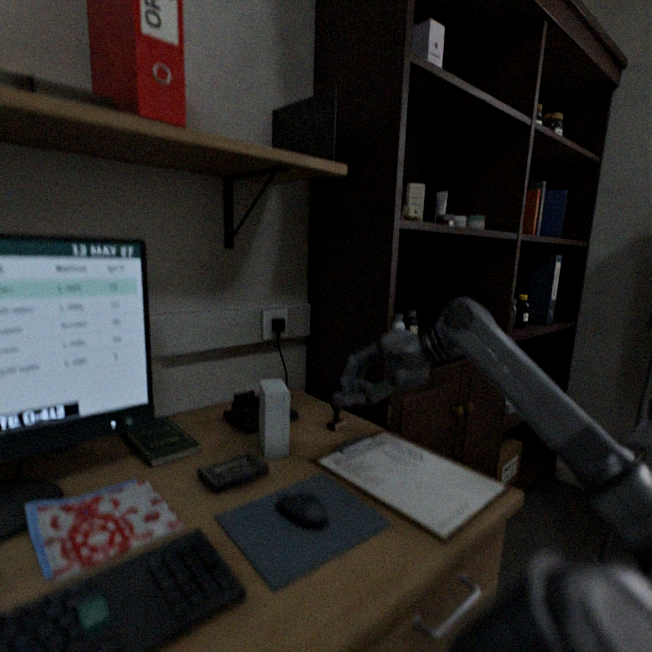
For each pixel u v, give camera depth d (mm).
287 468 818
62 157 826
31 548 581
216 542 608
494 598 260
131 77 644
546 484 2161
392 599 522
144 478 764
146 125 649
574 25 1451
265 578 542
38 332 644
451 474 812
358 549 606
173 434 911
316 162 881
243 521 652
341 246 1156
